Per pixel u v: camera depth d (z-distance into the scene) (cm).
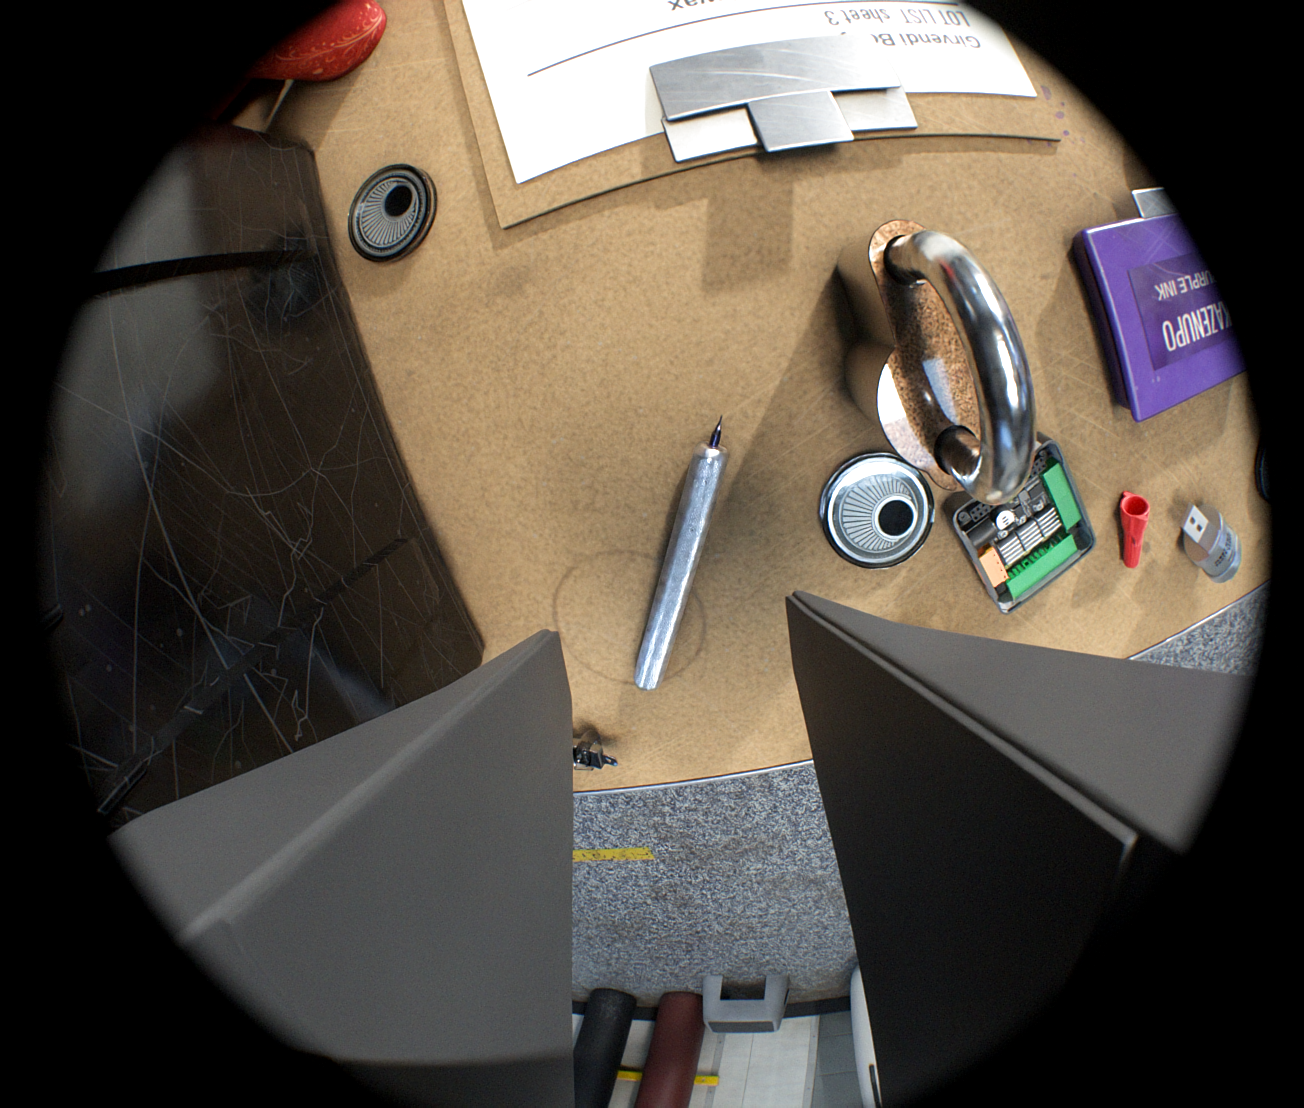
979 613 21.3
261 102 16.6
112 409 8.7
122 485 9.0
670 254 18.3
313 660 14.3
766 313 18.6
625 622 24.5
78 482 7.5
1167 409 14.4
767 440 20.4
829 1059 148.7
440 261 19.6
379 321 21.0
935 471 13.6
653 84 15.1
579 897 164.4
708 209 17.4
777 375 19.4
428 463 23.3
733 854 140.4
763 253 17.7
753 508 21.5
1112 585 19.4
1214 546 14.7
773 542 21.9
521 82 15.6
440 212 18.8
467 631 24.8
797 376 19.2
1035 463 17.5
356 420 20.1
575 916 171.6
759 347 19.1
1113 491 17.9
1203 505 16.0
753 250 17.7
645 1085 145.0
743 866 142.2
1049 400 17.3
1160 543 18.0
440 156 17.7
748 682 24.7
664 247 18.2
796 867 139.3
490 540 24.2
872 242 11.6
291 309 16.6
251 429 14.3
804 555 21.9
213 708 10.1
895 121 13.9
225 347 13.2
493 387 21.4
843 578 21.9
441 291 20.1
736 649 24.1
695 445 21.0
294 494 16.0
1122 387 15.3
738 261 18.0
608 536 23.1
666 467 21.5
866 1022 125.3
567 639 25.5
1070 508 17.8
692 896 152.9
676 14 13.5
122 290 8.5
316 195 18.2
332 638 15.4
